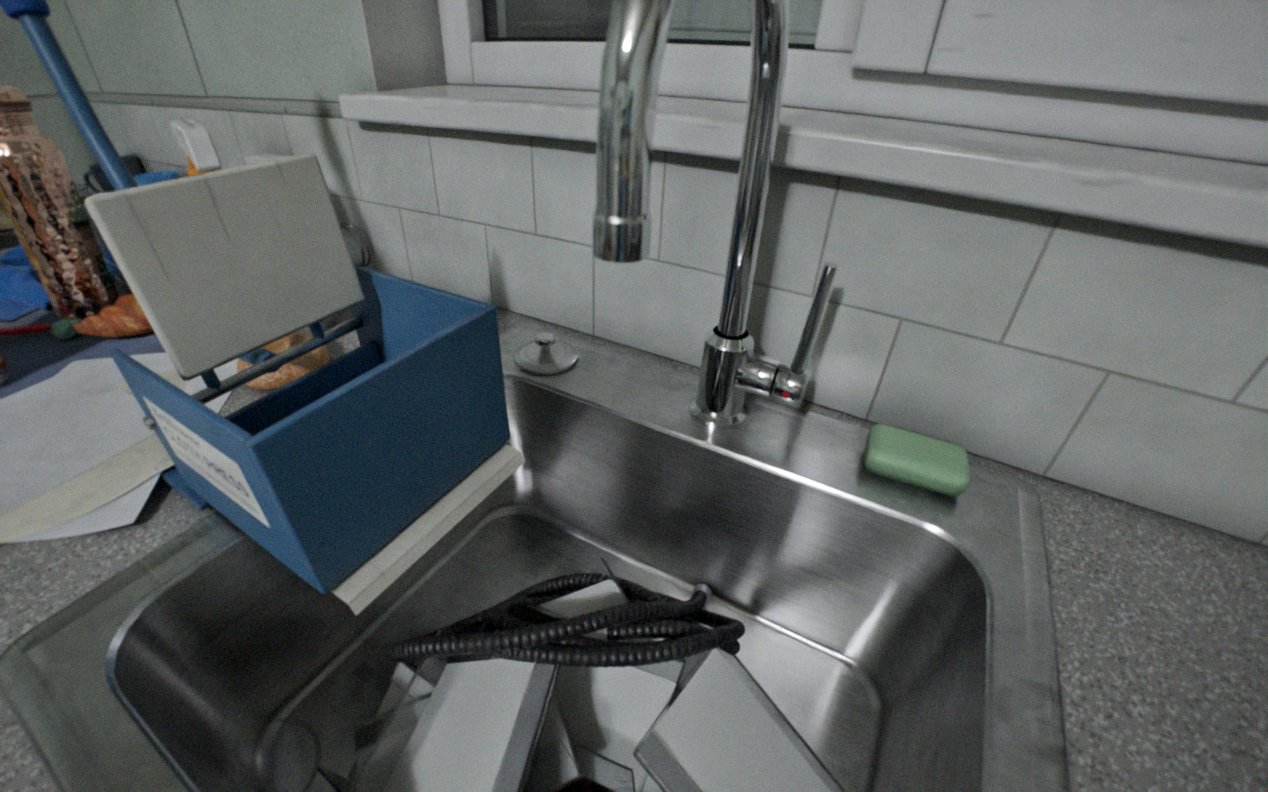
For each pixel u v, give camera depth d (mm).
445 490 382
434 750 314
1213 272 307
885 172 356
